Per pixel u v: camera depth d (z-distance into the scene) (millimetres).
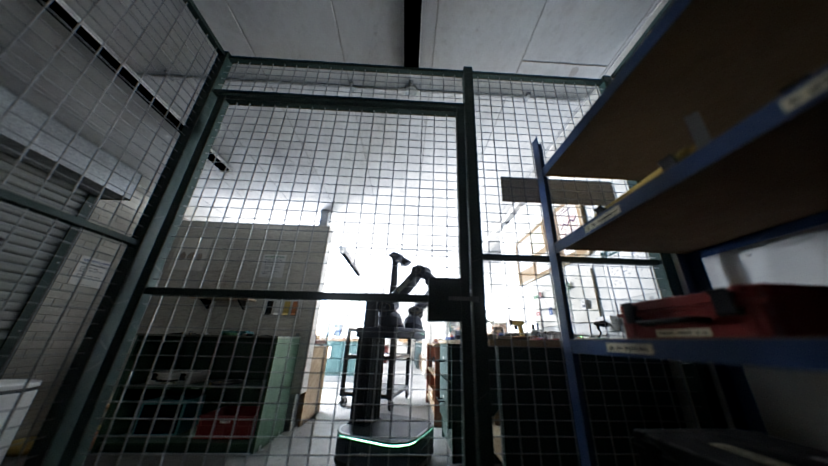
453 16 1035
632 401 809
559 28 1068
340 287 6464
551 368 831
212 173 2063
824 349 260
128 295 768
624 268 1071
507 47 1140
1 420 1085
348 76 1281
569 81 1185
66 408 640
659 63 521
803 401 577
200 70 1266
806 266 583
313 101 1047
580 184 1002
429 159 1852
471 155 983
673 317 481
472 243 853
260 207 2583
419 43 1103
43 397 1796
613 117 647
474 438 664
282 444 1692
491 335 1120
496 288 6196
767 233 620
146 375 1783
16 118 1416
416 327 1756
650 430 559
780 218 569
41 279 1694
